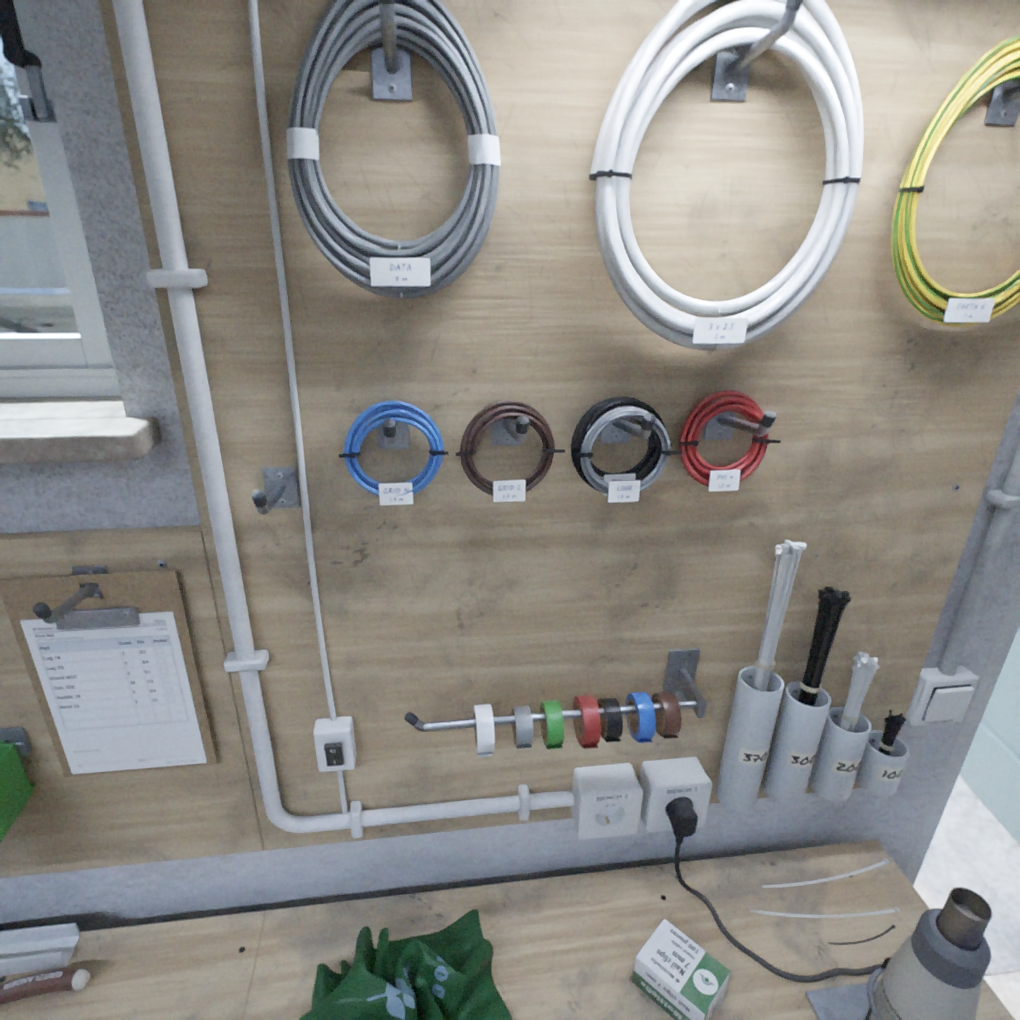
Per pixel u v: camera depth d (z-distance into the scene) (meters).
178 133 0.518
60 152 0.605
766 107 0.568
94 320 0.667
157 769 0.772
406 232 0.570
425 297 0.594
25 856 0.799
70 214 0.626
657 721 0.781
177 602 0.675
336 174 0.545
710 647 0.810
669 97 0.555
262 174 0.537
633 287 0.568
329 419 0.628
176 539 0.657
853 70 0.540
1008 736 2.065
